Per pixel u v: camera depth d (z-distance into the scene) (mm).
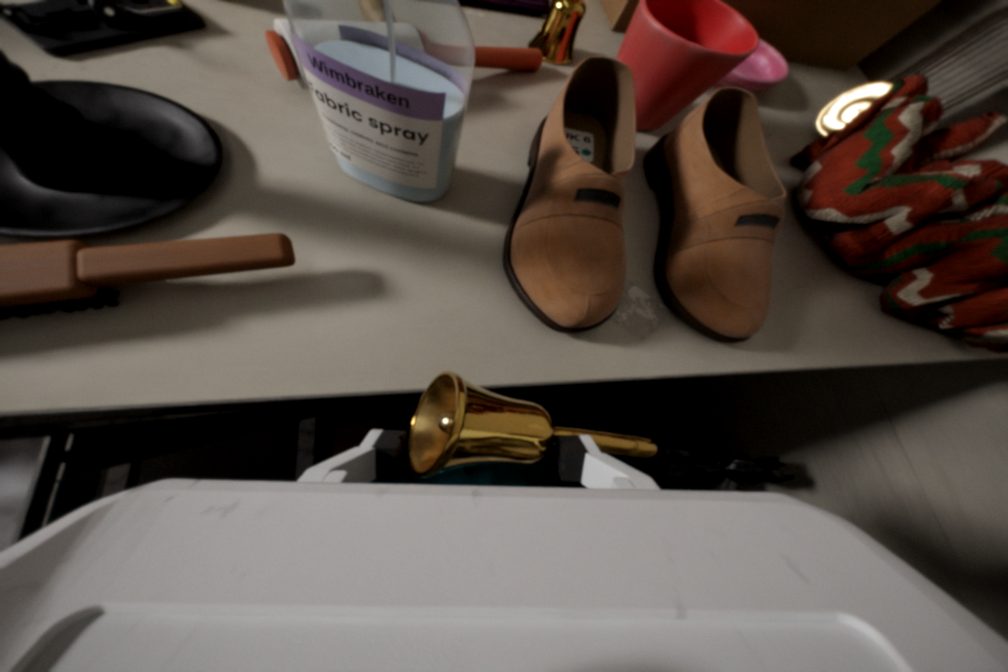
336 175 260
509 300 251
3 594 60
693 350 269
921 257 286
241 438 888
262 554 73
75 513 80
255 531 79
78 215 207
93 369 184
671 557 76
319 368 207
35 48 246
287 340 209
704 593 68
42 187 210
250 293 215
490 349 234
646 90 304
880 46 520
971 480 441
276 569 69
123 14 257
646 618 64
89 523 78
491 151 302
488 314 244
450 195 275
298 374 204
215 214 229
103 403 179
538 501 93
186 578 67
